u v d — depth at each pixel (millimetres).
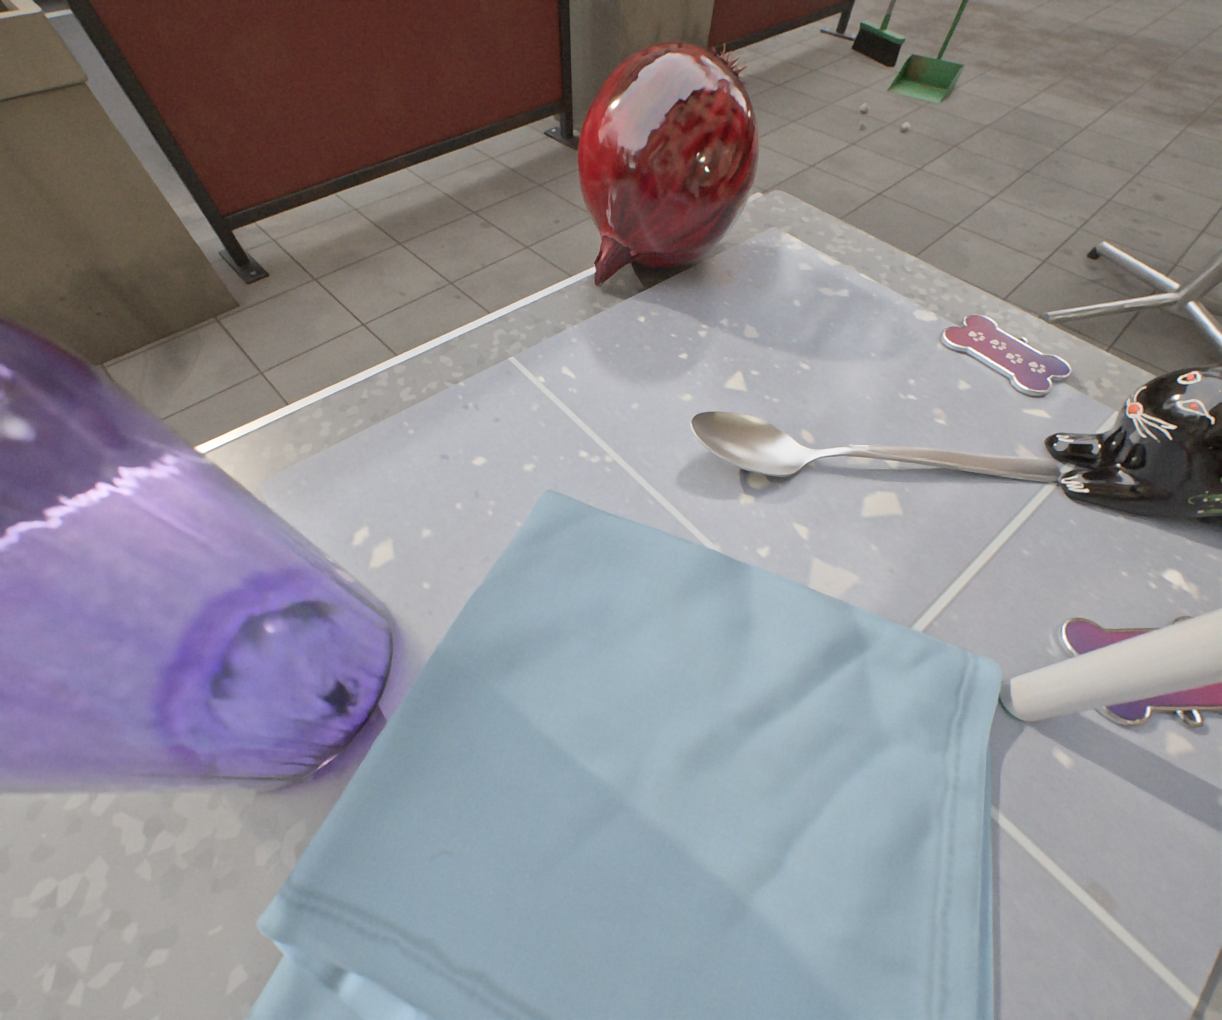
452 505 170
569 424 190
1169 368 1297
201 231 1613
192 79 1196
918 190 1792
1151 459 156
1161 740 132
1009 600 153
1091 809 123
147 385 1236
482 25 1534
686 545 154
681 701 132
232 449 186
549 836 116
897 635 136
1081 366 213
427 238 1601
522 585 147
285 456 184
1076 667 115
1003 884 115
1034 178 1847
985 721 128
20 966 108
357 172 1548
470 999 102
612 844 115
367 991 104
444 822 117
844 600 152
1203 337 1365
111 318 1231
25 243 1057
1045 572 158
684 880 111
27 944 110
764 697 133
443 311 1401
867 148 1971
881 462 181
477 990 102
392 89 1481
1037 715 128
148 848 120
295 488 173
